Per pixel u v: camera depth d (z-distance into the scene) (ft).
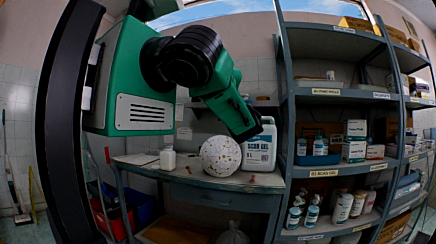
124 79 0.670
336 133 2.498
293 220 1.970
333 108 2.935
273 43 3.404
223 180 1.986
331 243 2.134
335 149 2.482
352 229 1.386
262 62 3.551
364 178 2.365
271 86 3.462
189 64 0.666
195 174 2.218
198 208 3.882
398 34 1.201
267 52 3.521
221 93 0.867
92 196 3.229
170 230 3.218
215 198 1.934
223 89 0.869
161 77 0.784
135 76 0.734
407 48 0.985
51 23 2.589
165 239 2.808
